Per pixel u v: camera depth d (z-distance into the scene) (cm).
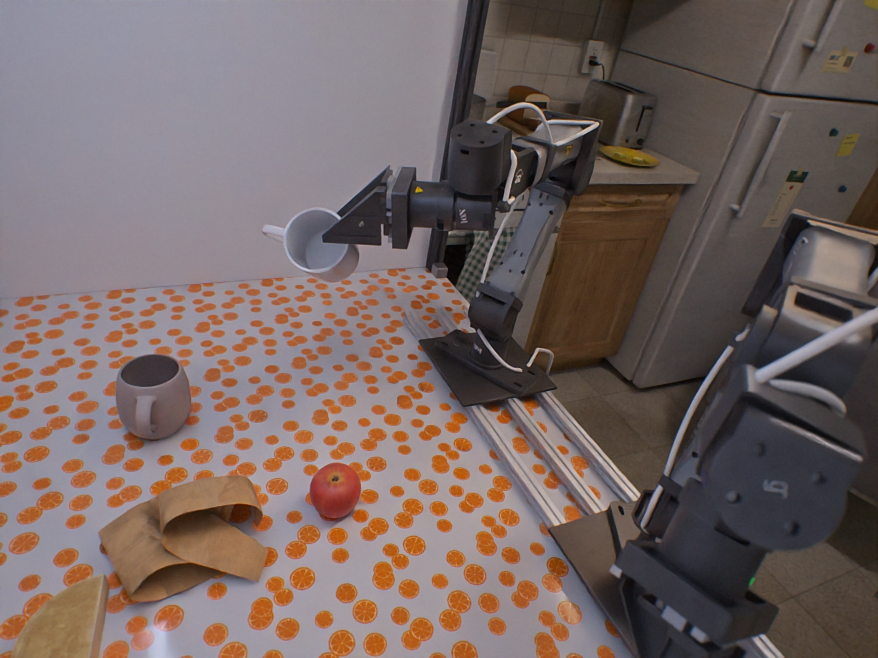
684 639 33.2
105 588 60.5
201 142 101.4
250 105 101.3
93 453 76.8
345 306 116.8
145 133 97.0
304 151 109.7
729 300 225.0
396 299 122.2
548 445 88.7
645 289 226.2
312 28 98.6
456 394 94.4
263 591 64.4
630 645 62.6
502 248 163.7
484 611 66.2
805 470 28.5
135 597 59.6
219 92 98.2
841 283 41.9
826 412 30.9
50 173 94.6
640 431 219.3
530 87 211.3
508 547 74.0
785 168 194.4
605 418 222.8
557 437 93.1
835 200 216.0
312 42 99.8
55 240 100.5
